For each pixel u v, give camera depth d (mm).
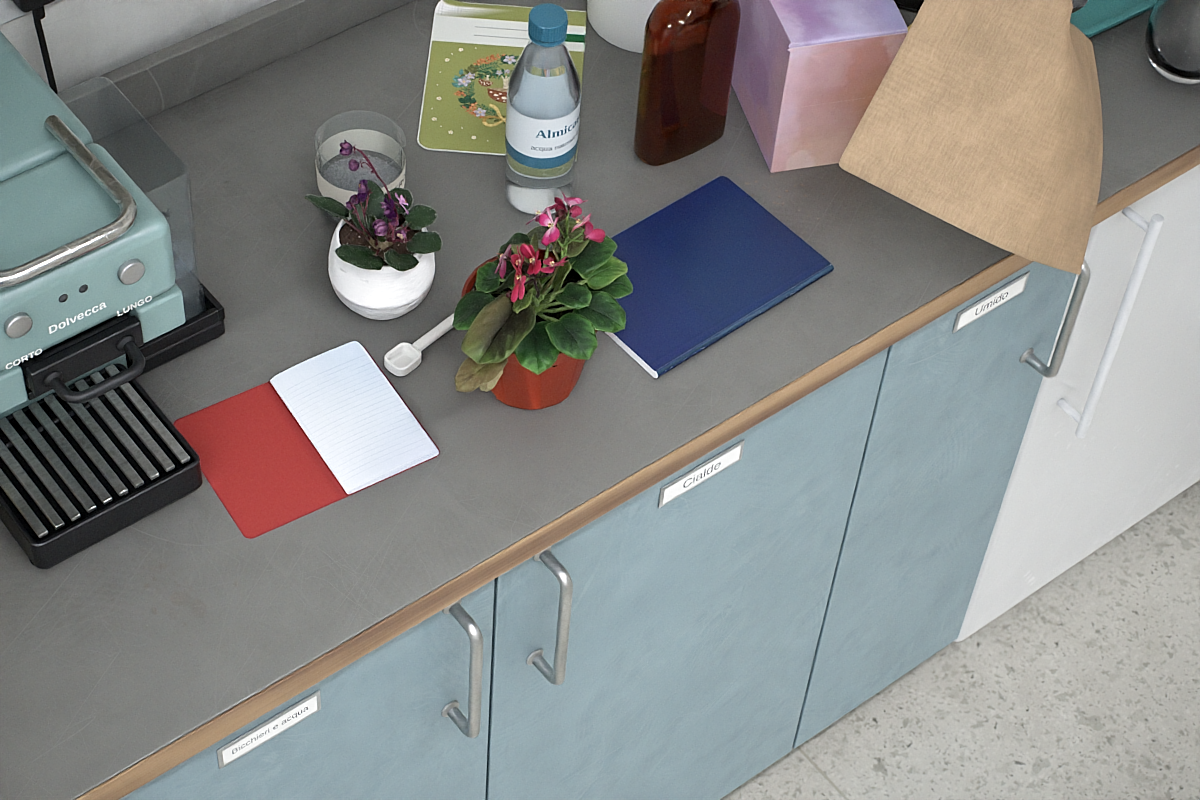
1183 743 2775
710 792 2530
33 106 1670
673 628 2169
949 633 2696
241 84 2122
